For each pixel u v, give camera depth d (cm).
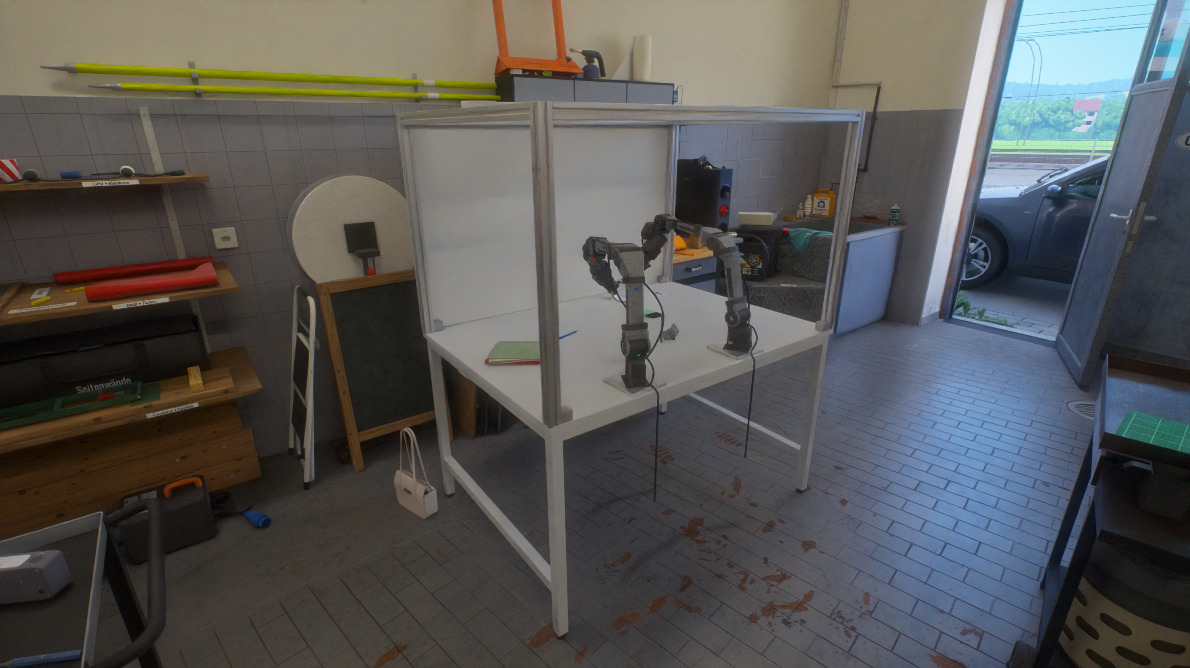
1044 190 515.7
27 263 218.2
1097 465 140.7
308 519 244.2
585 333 228.9
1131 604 144.6
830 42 479.5
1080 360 371.1
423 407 293.0
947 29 416.9
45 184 192.7
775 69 447.1
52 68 205.9
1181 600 138.1
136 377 223.6
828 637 185.8
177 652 182.1
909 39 438.5
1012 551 223.0
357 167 280.4
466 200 228.5
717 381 197.1
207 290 210.0
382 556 222.6
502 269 247.0
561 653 180.8
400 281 275.0
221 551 225.9
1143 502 123.3
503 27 295.8
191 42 230.3
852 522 240.0
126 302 195.9
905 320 486.1
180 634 188.6
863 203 494.0
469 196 228.8
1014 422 320.6
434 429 317.4
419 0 277.5
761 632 187.8
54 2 204.5
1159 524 119.3
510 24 308.3
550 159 132.8
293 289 277.8
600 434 310.9
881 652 180.3
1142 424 146.6
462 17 292.0
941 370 390.0
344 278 274.9
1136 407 155.6
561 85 315.0
